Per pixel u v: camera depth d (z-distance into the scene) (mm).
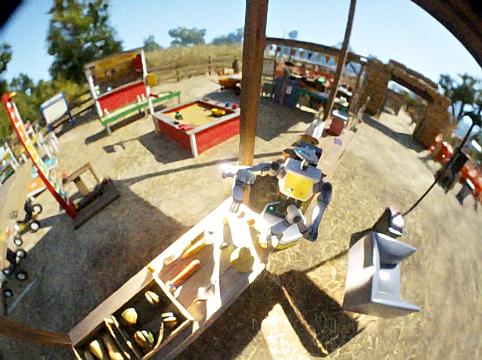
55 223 1764
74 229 1783
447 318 955
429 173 3685
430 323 1033
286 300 1540
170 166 2833
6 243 1071
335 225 2201
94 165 2810
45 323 736
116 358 490
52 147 3538
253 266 1112
